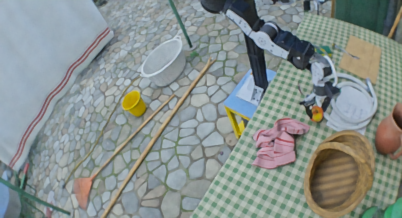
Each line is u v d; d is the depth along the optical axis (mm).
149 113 2117
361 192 463
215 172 1557
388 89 671
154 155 1811
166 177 1662
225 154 1613
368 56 794
